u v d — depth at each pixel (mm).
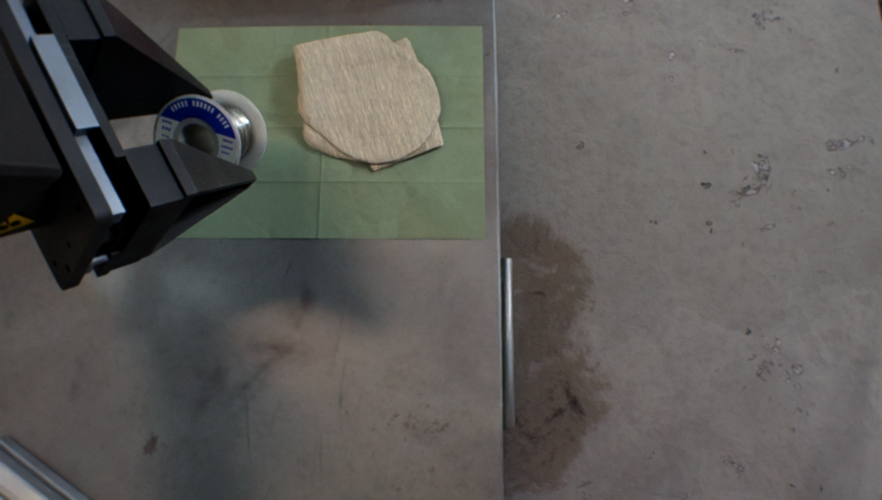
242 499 351
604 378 1200
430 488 354
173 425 359
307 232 381
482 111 397
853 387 1201
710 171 1283
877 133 1306
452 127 395
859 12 1363
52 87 182
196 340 368
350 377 365
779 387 1200
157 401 361
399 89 392
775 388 1199
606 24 1344
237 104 304
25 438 355
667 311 1226
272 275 376
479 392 365
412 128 387
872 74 1333
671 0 1359
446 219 383
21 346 366
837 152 1296
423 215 383
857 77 1331
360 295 375
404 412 362
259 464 355
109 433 357
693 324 1222
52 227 204
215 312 371
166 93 265
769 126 1304
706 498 1158
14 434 356
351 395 363
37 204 186
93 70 217
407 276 377
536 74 1319
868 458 1174
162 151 203
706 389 1198
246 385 364
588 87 1315
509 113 1301
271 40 405
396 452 358
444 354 369
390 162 387
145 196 193
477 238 381
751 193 1275
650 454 1173
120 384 362
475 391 365
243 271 376
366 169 389
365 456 357
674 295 1232
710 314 1226
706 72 1326
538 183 1272
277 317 371
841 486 1164
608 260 1244
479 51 405
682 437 1180
